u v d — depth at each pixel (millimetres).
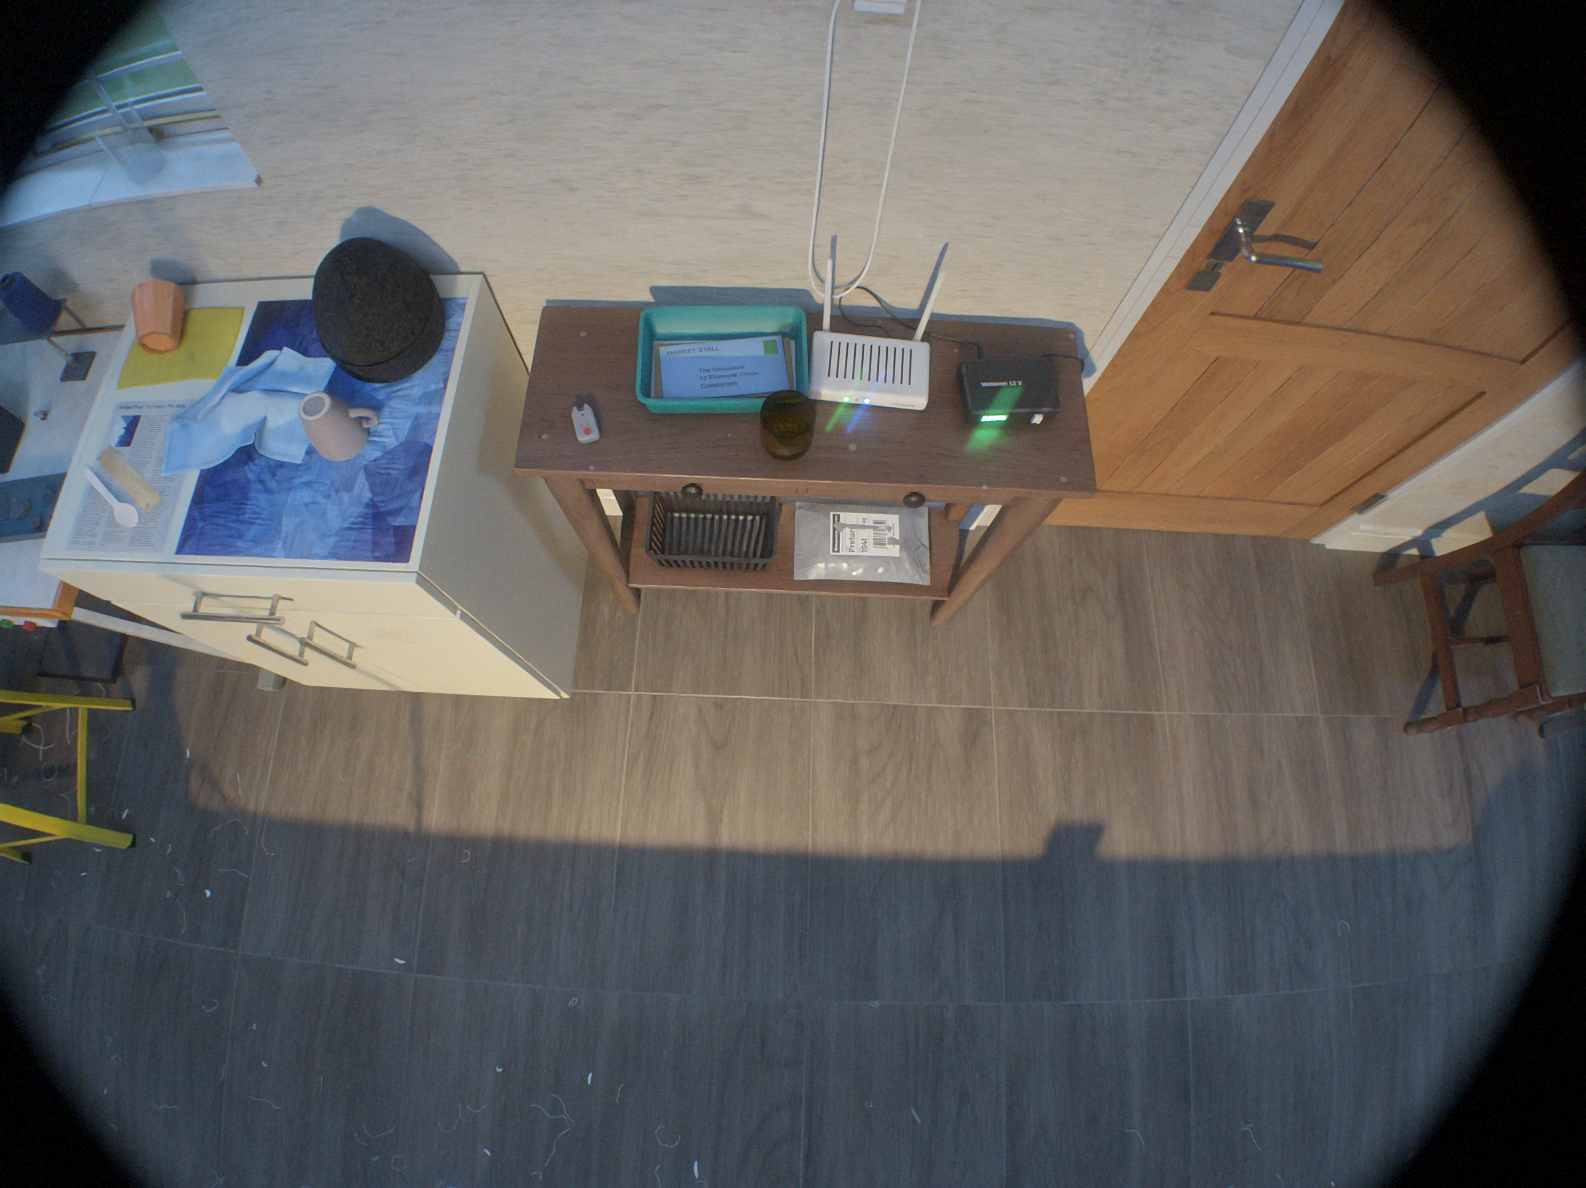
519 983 1572
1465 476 1531
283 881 1627
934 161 910
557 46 775
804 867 1658
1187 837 1682
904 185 949
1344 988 1564
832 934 1613
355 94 823
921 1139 1478
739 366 1122
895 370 1100
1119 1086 1508
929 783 1720
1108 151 872
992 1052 1535
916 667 1809
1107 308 1145
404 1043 1524
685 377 1114
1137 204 946
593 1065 1520
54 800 1666
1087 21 716
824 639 1829
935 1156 1466
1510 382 1194
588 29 756
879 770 1729
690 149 909
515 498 1330
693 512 1700
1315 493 1695
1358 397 1321
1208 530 1908
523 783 1710
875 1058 1532
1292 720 1772
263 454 1008
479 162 929
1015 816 1697
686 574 1667
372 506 989
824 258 1082
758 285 1142
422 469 1007
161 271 1099
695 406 1081
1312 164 849
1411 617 1863
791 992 1574
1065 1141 1473
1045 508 1180
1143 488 1729
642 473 1077
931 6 719
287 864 1640
